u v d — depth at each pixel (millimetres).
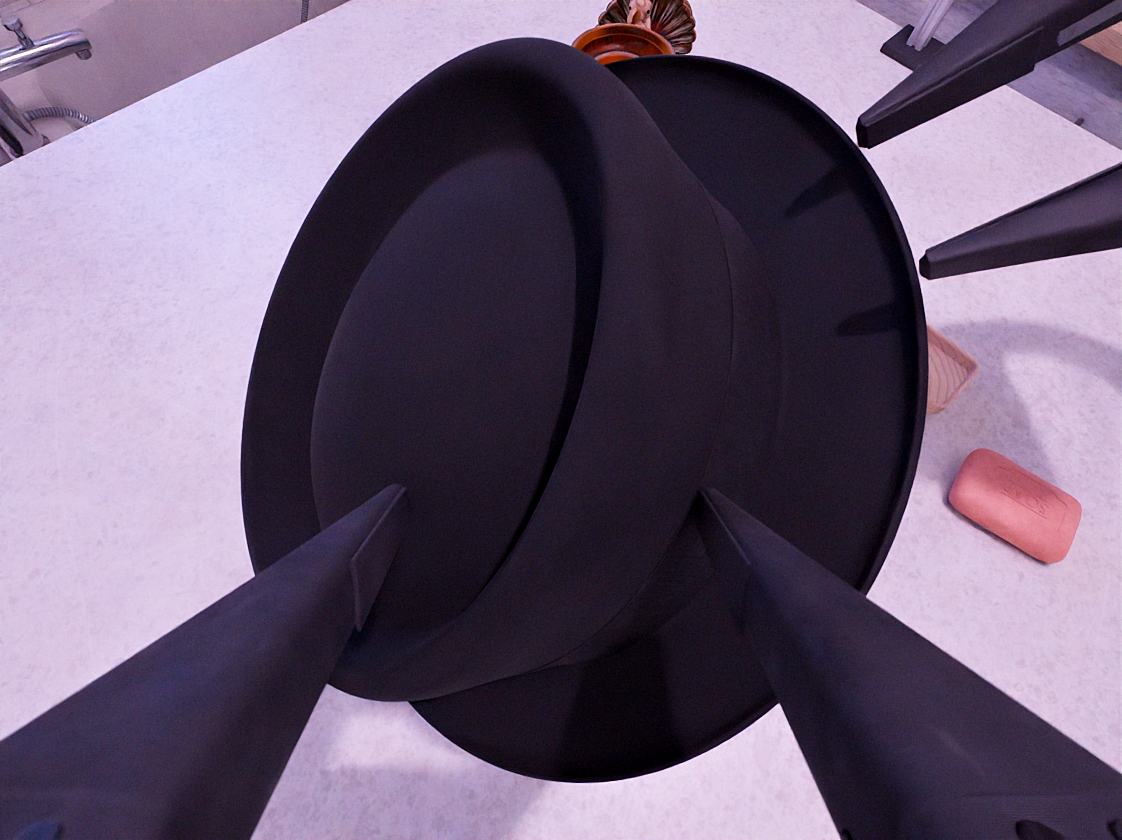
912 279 193
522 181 195
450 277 185
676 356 159
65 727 81
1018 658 453
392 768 404
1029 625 464
